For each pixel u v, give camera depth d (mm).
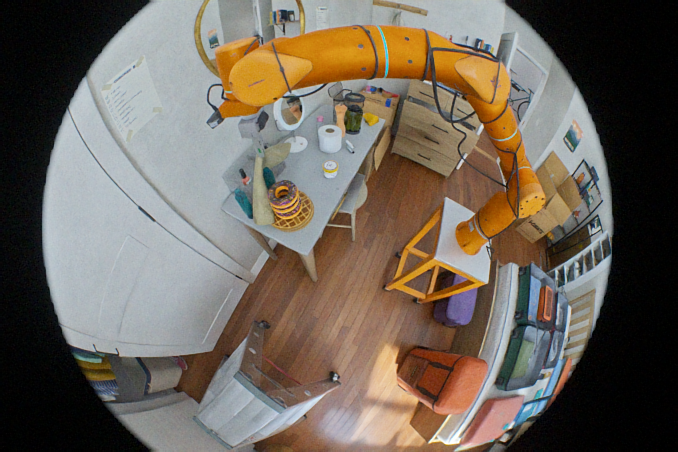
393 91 1647
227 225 849
